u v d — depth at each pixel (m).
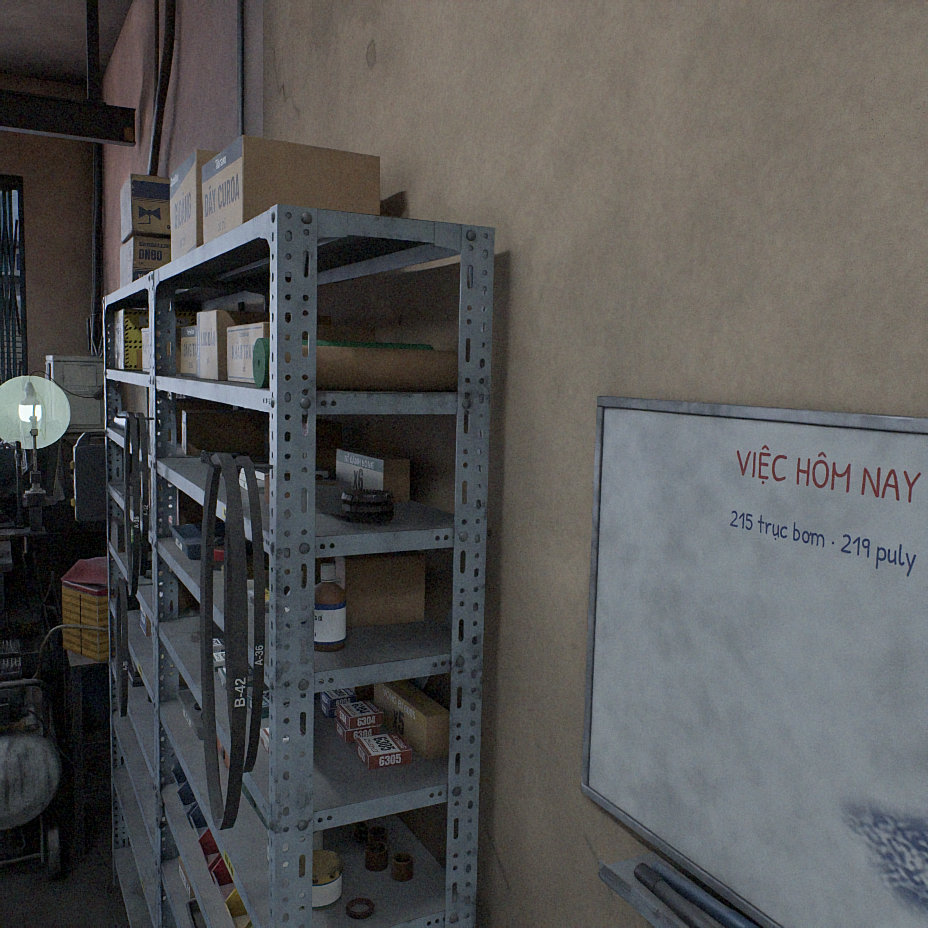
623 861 0.977
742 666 0.855
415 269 1.521
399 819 1.556
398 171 1.574
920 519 0.685
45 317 5.783
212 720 1.195
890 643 0.711
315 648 1.246
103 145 5.639
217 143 2.817
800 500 0.787
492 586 1.312
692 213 0.916
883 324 0.723
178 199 1.821
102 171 5.729
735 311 0.867
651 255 0.975
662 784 0.964
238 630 1.033
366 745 1.345
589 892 1.112
